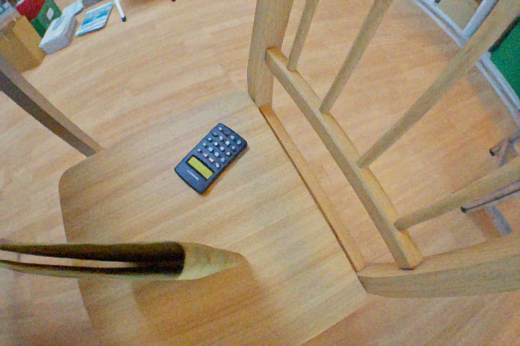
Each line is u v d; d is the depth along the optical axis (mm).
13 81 227
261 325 260
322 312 264
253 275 283
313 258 289
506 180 95
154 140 354
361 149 839
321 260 288
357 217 750
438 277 153
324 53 1021
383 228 212
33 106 282
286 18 252
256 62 306
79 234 299
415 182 789
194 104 920
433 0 1141
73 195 322
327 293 273
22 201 775
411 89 950
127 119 904
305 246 295
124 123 898
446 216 738
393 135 170
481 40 82
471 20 916
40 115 304
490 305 592
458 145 845
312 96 253
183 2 1215
